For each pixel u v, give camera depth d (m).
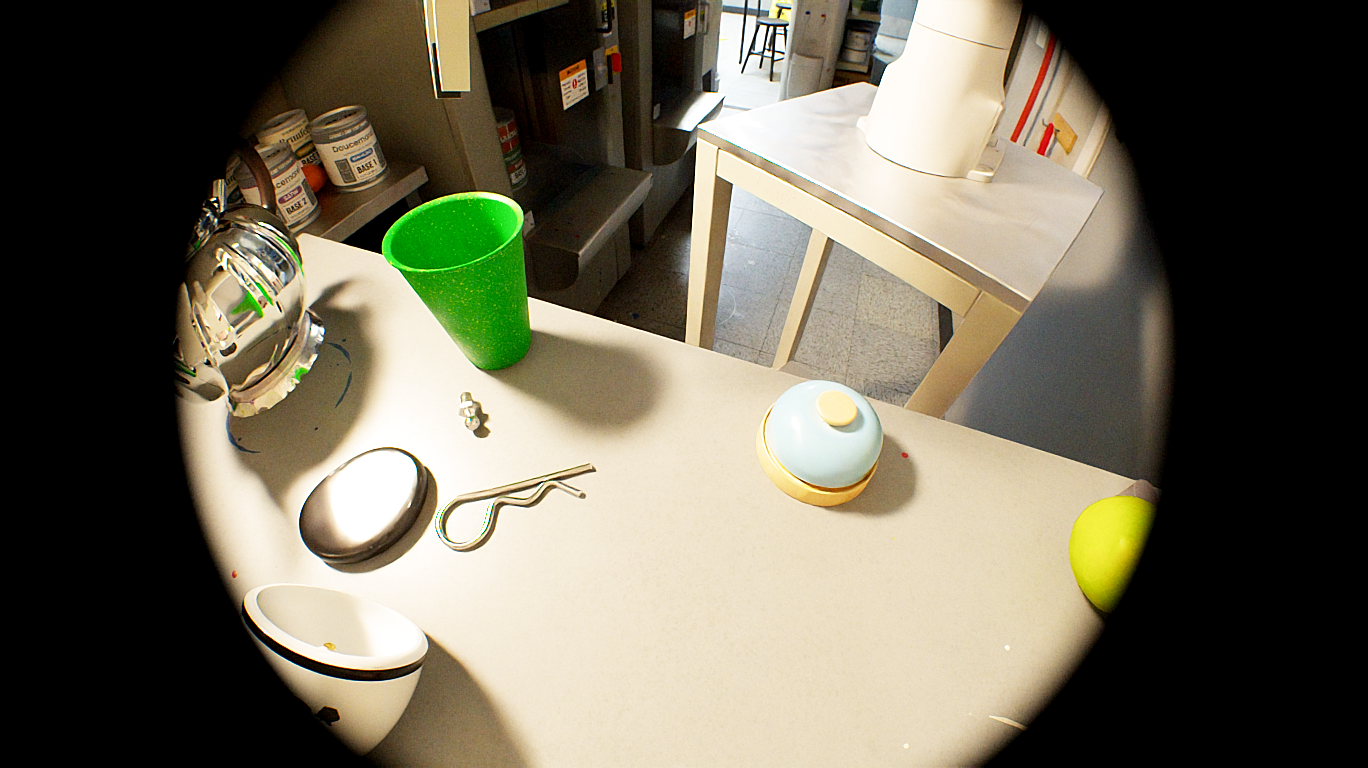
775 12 5.343
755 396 0.307
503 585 0.222
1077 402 0.743
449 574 0.224
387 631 0.196
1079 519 0.218
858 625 0.213
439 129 0.791
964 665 0.198
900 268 0.420
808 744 0.179
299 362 0.306
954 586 0.225
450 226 0.284
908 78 0.440
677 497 0.257
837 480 0.238
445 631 0.206
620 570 0.230
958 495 0.260
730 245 1.974
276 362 0.282
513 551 0.234
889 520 0.250
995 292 0.355
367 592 0.214
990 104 0.415
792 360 1.204
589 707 0.188
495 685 0.192
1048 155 1.057
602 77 1.142
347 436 0.276
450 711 0.182
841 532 0.245
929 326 1.665
